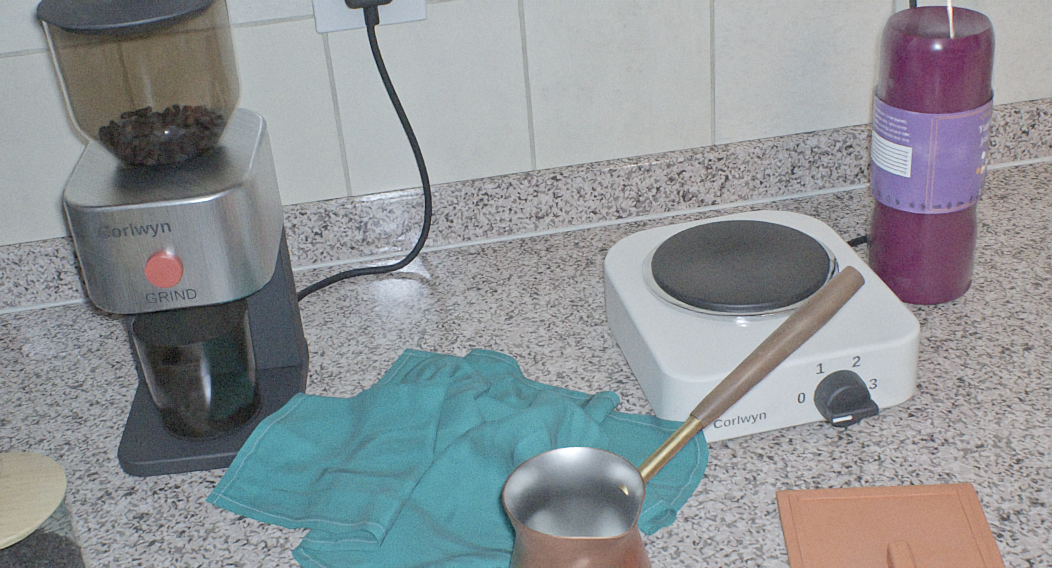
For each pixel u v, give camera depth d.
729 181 1.118
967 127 0.894
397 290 1.048
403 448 0.832
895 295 0.874
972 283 0.990
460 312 1.011
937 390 0.877
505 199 1.092
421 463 0.817
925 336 0.934
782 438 0.846
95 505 0.841
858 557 0.735
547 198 1.098
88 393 0.954
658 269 0.907
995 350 0.912
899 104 0.901
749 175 1.118
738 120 1.107
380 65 1.008
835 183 1.135
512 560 0.695
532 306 1.011
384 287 1.054
